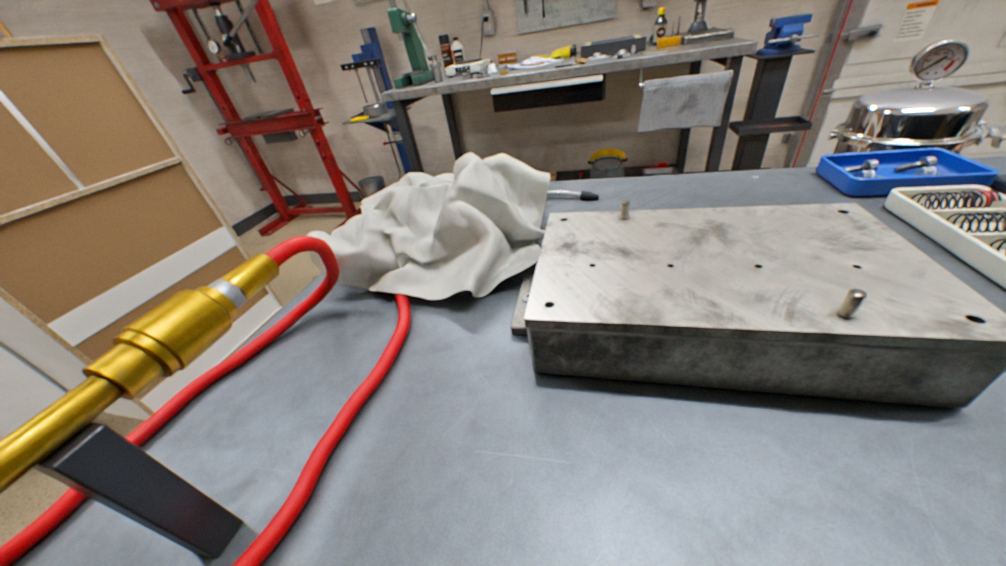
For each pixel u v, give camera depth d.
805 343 0.154
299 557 0.148
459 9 2.127
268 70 2.606
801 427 0.162
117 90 1.072
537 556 0.137
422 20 2.203
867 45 1.814
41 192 0.933
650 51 1.515
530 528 0.145
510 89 1.613
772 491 0.143
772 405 0.173
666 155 2.366
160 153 1.181
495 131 2.515
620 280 0.196
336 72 2.508
